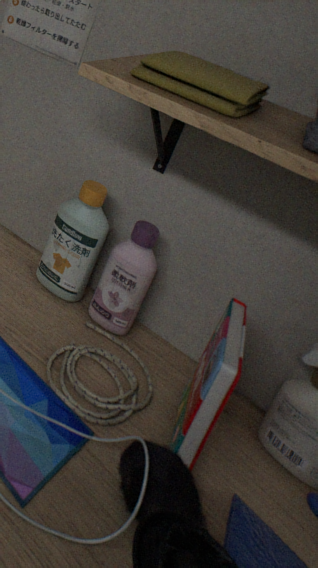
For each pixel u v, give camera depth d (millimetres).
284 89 842
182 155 951
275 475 820
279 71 843
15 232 1205
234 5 870
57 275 1028
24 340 911
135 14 971
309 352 804
